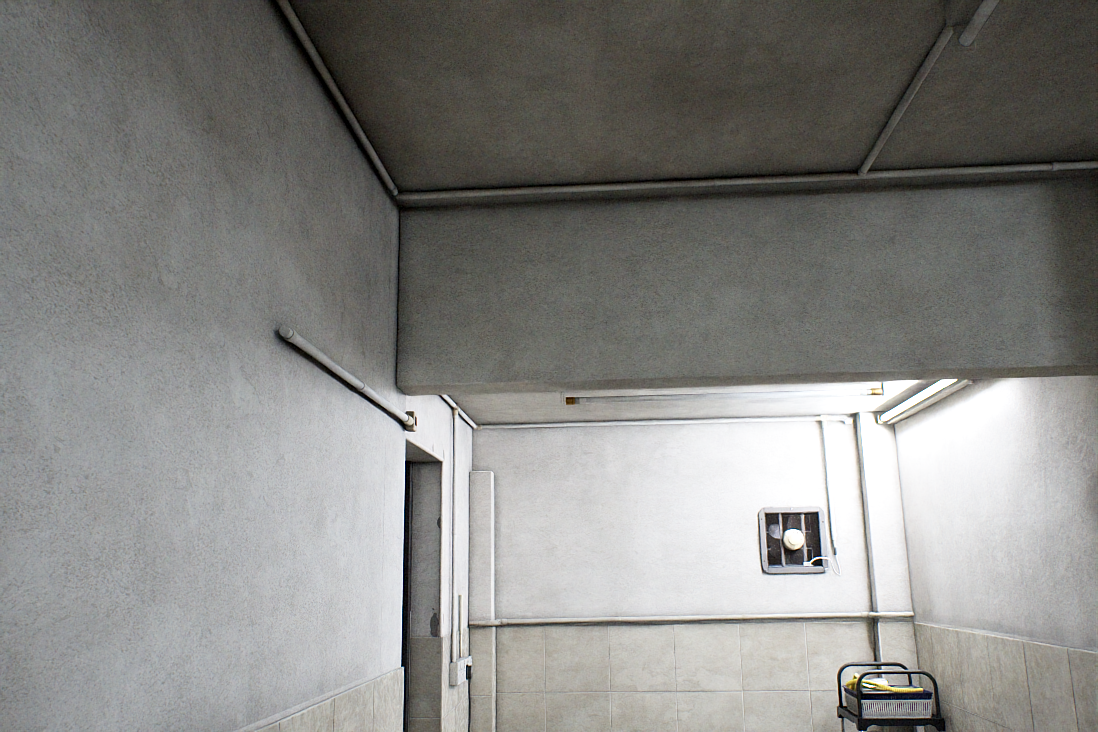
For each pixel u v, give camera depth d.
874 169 2.324
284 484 1.580
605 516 4.314
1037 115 2.059
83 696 0.972
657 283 2.416
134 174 1.110
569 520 4.323
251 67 1.491
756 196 2.448
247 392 1.433
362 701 1.993
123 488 1.063
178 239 1.219
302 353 1.693
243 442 1.411
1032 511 2.851
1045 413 2.745
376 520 2.178
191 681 1.216
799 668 4.095
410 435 3.101
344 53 1.773
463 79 1.873
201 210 1.291
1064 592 2.662
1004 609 3.081
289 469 1.607
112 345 1.049
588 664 4.168
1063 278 2.337
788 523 4.294
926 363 2.316
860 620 4.125
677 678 4.125
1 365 0.858
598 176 2.340
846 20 1.692
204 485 1.273
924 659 3.892
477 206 2.504
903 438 4.100
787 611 4.158
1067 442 2.617
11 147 0.882
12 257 0.878
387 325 2.345
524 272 2.452
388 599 2.268
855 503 4.239
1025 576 2.914
